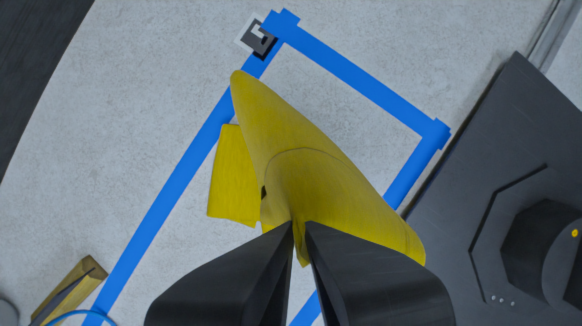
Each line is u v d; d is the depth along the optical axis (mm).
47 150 415
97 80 405
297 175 153
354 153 419
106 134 413
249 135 231
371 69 407
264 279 75
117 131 413
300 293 440
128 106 410
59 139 413
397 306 54
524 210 382
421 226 393
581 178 389
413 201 427
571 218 318
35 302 440
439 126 416
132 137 414
